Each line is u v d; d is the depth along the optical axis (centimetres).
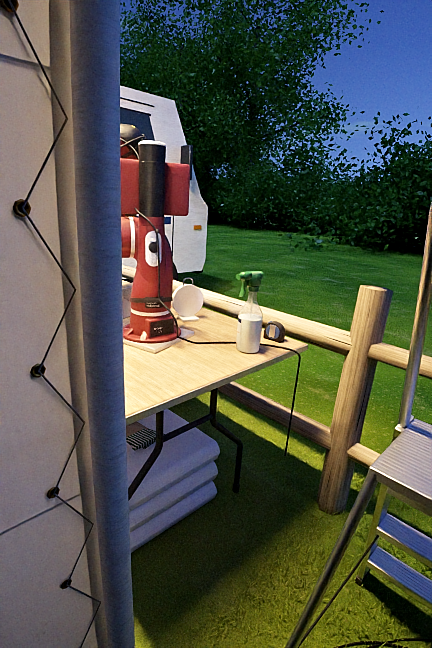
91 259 41.2
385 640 104.2
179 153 384.2
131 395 88.3
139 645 100.3
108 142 37.9
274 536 139.5
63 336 47.8
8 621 53.1
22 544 51.4
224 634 104.6
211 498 152.5
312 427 152.4
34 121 38.7
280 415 162.8
